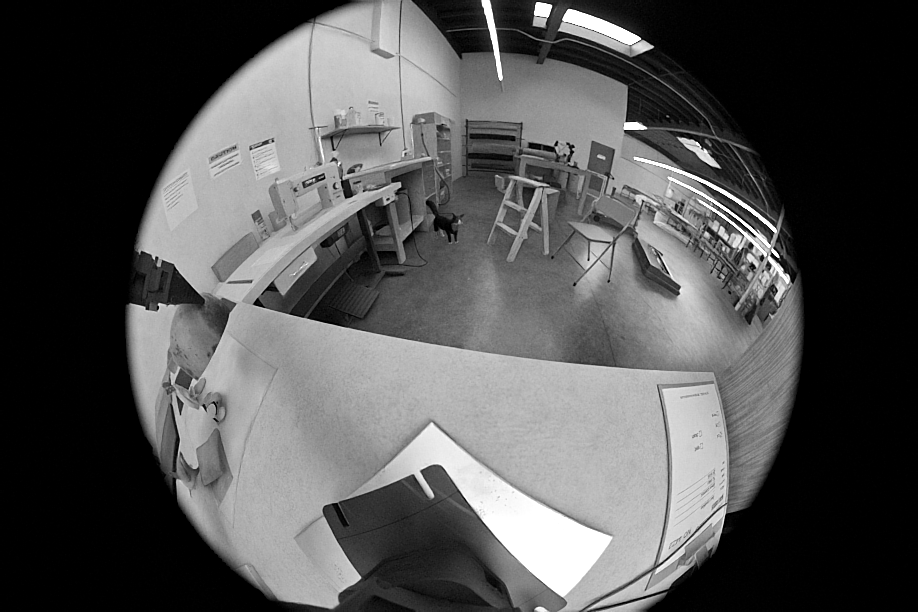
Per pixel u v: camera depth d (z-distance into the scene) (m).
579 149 3.856
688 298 1.511
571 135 3.572
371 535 0.079
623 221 1.087
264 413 0.152
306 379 0.194
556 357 1.074
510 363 0.215
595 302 1.383
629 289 1.523
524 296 1.414
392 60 0.725
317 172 0.607
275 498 0.083
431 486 0.115
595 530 0.077
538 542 0.081
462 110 3.657
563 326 1.225
